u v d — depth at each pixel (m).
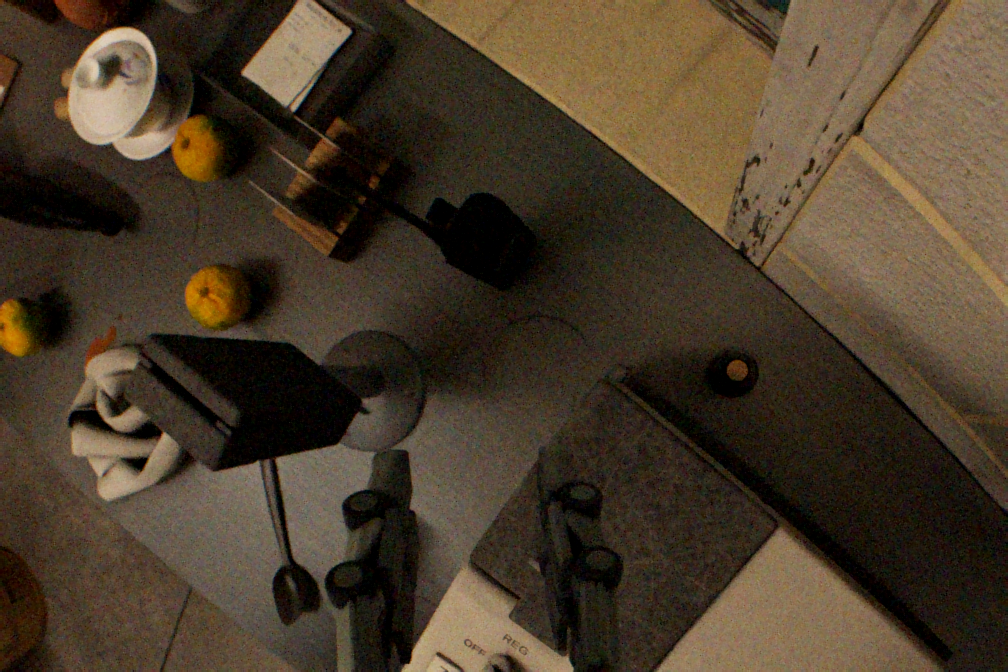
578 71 0.408
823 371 0.524
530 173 0.437
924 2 0.122
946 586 0.609
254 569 0.526
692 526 0.366
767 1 0.370
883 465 0.559
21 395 0.420
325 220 0.399
